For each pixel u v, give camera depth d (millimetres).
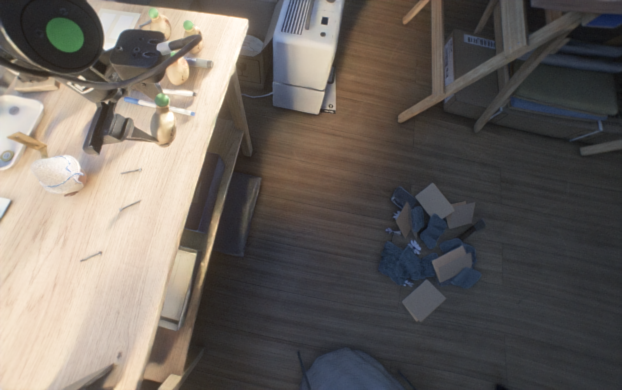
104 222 454
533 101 1202
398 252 1129
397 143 1316
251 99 1365
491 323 1086
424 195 1209
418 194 1228
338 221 1202
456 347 1057
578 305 1116
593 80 1189
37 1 169
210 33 575
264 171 1260
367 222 1203
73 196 465
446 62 1416
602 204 1251
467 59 1332
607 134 1248
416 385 1015
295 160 1278
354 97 1383
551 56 1175
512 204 1240
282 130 1320
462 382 1021
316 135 1317
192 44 230
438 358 1045
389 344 1058
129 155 490
